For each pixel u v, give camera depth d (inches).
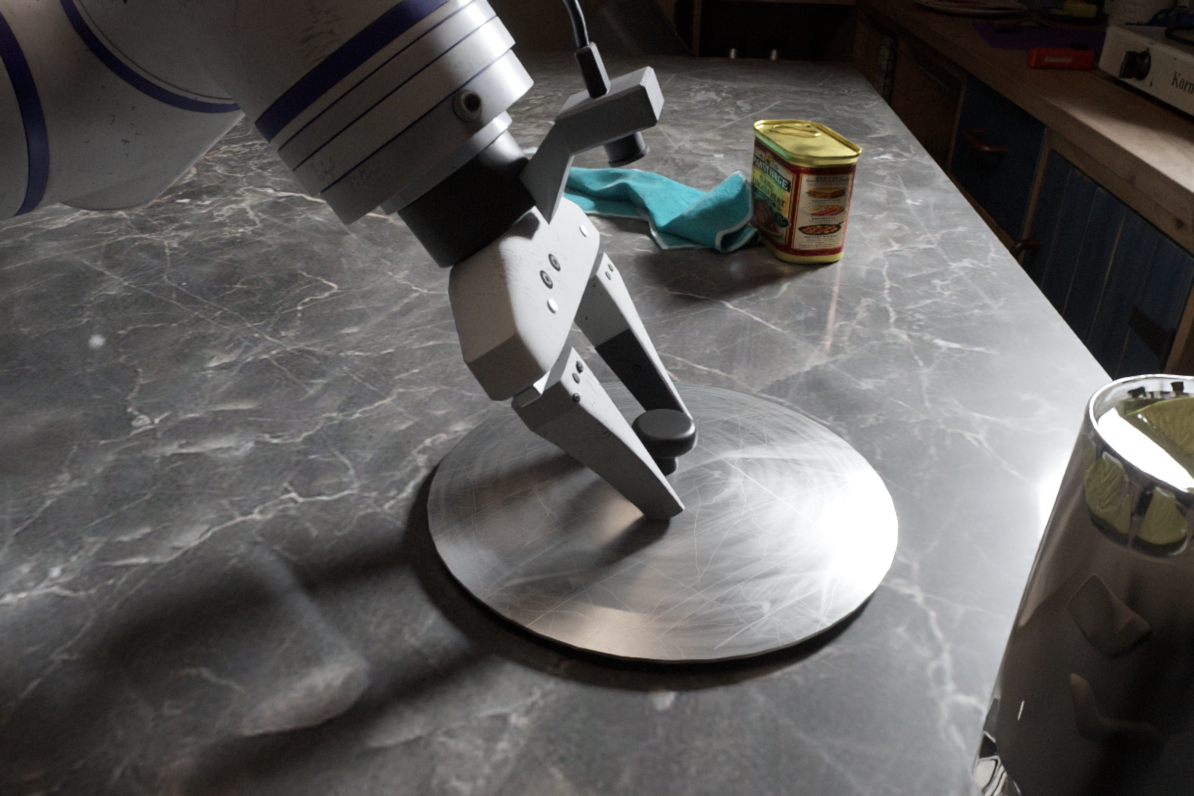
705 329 24.47
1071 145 49.57
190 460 18.97
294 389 21.48
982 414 21.03
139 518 17.32
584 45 13.78
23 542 16.64
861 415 20.91
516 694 13.92
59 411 20.49
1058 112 48.33
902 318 25.26
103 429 19.90
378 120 13.05
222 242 29.22
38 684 13.82
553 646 14.77
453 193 14.35
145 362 22.48
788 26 120.01
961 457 19.53
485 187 14.43
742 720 13.56
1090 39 66.39
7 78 13.37
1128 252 43.49
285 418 20.41
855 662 14.56
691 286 26.82
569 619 14.74
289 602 15.50
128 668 14.16
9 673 13.99
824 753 13.07
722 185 30.35
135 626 14.93
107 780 12.43
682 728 13.43
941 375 22.56
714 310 25.47
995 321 25.22
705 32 120.85
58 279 26.66
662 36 91.35
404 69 12.91
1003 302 26.30
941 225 31.61
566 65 53.23
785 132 28.99
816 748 13.15
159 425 20.08
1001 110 59.15
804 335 24.27
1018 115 56.49
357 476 18.60
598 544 15.88
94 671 14.08
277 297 25.76
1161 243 40.71
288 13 12.46
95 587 15.68
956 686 14.15
